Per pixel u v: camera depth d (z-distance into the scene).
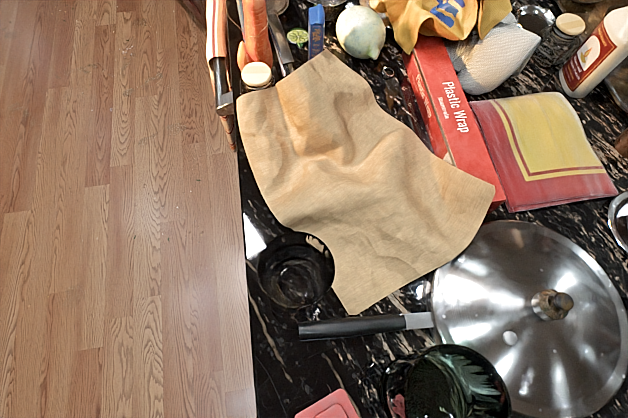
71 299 1.384
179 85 1.789
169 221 1.511
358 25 0.608
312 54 0.601
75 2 2.004
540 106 0.608
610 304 0.471
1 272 1.421
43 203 1.536
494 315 0.449
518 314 0.447
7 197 1.545
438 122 0.561
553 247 0.496
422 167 0.573
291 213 0.509
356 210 0.504
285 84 0.525
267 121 0.565
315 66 0.554
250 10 0.518
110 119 1.706
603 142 0.602
